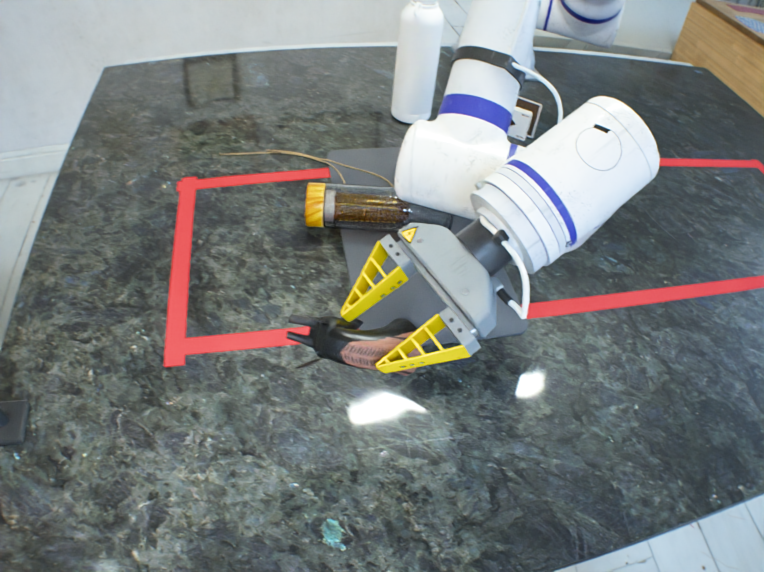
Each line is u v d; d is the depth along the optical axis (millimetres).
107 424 613
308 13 1965
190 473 586
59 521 524
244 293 772
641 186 478
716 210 1022
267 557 531
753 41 1642
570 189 447
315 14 1974
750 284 878
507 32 582
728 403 701
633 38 2059
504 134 610
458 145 590
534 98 1250
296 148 1022
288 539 547
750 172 1153
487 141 593
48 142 2104
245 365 692
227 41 1981
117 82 1181
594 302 814
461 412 671
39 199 2068
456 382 701
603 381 716
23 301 725
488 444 643
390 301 778
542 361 733
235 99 1138
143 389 652
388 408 668
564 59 1448
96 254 800
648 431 666
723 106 1398
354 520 569
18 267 1805
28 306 719
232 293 770
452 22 3647
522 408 680
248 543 539
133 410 631
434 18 940
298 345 720
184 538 534
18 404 601
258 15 1928
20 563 486
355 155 1012
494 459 630
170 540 530
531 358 735
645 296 833
